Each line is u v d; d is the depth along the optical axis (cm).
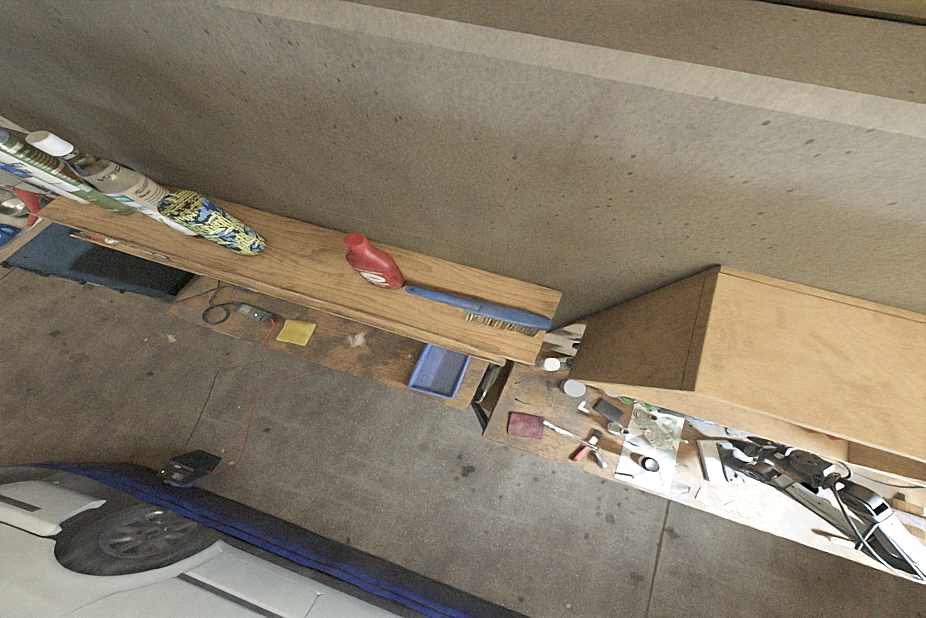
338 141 31.5
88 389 197.1
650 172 23.3
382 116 26.1
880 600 157.5
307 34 20.8
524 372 115.8
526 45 17.8
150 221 59.6
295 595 130.8
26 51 32.6
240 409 192.7
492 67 19.1
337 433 187.4
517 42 17.8
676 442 106.4
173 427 188.4
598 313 58.4
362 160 33.5
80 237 150.7
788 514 98.4
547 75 18.6
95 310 218.4
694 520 170.7
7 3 26.5
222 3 20.5
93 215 60.1
